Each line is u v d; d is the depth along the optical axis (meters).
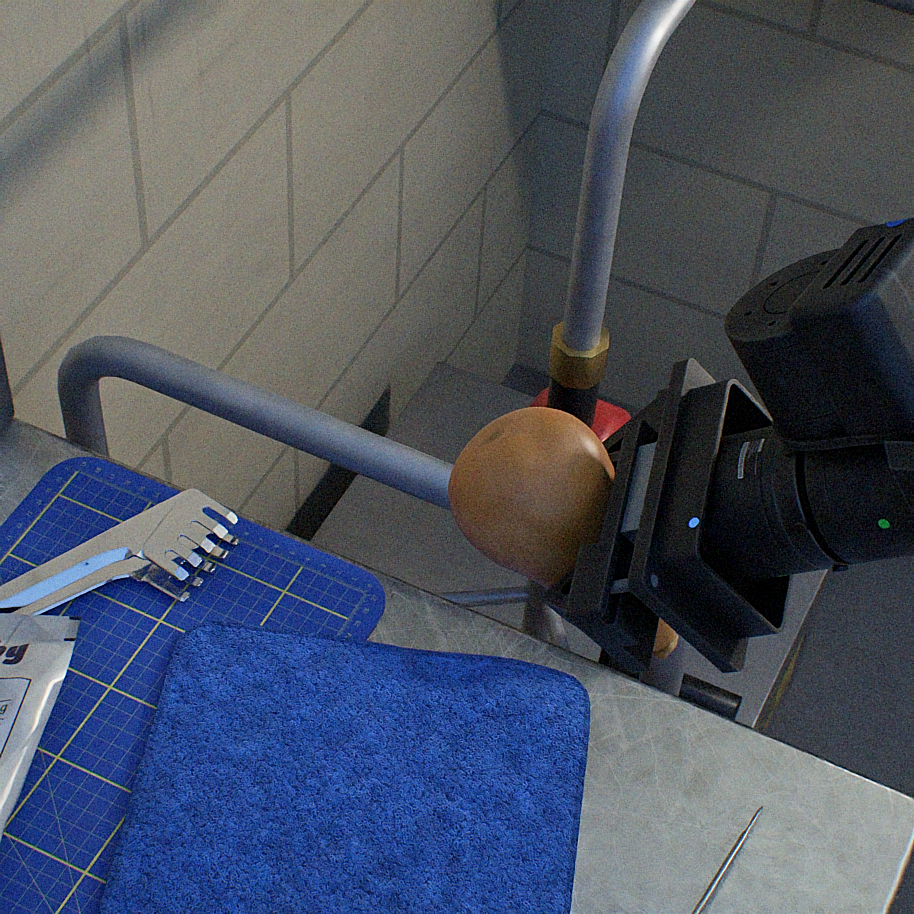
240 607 1.076
